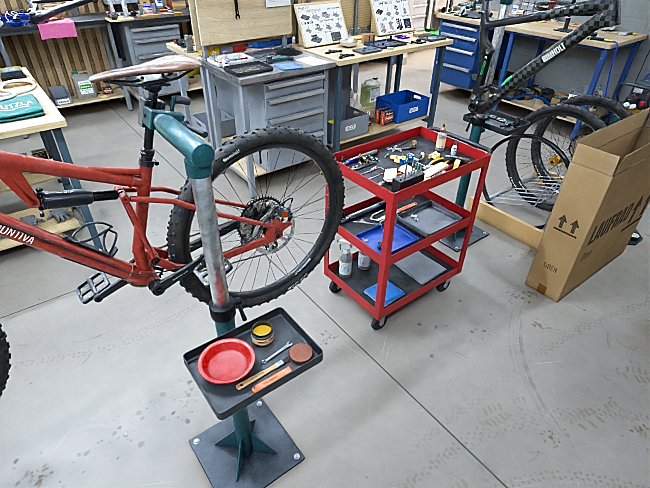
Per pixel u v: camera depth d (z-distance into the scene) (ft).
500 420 6.137
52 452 5.725
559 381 6.670
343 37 11.902
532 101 15.444
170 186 11.459
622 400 6.416
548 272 7.960
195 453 5.692
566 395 6.473
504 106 16.669
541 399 6.415
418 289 7.420
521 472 5.562
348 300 8.054
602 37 12.967
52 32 13.351
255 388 3.732
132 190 4.225
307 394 6.446
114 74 3.522
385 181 6.241
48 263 8.856
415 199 8.030
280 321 4.386
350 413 6.203
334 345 7.195
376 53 10.983
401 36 12.395
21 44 14.316
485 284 8.443
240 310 4.388
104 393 6.438
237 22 10.278
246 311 7.807
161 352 7.053
